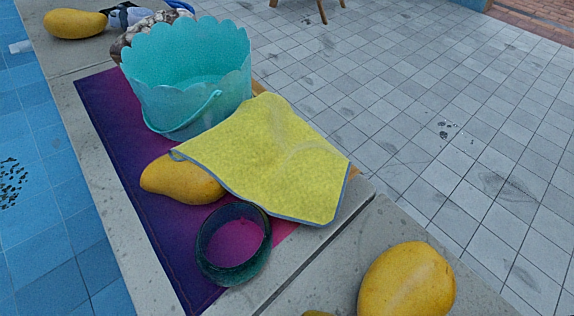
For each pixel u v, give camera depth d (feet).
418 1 10.040
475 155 5.097
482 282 1.136
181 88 1.829
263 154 1.328
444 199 4.410
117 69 1.939
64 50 2.063
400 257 1.009
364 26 8.387
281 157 1.395
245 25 7.950
